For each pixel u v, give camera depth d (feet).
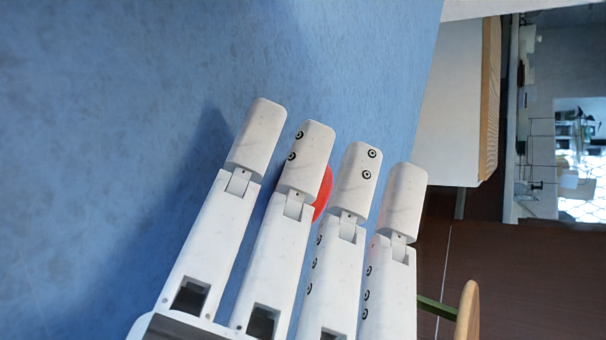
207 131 0.503
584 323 4.211
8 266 0.307
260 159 0.440
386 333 0.375
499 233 5.171
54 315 0.339
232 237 0.378
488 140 3.713
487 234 5.223
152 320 0.264
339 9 0.856
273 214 0.414
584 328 4.183
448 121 3.729
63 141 0.342
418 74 1.550
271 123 0.460
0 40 0.297
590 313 4.247
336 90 0.855
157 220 0.437
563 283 4.527
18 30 0.307
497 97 5.134
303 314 0.382
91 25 0.361
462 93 3.656
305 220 0.423
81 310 0.361
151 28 0.421
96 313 0.375
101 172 0.375
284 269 0.378
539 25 11.602
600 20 10.916
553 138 9.283
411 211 0.471
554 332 4.264
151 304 0.433
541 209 8.347
